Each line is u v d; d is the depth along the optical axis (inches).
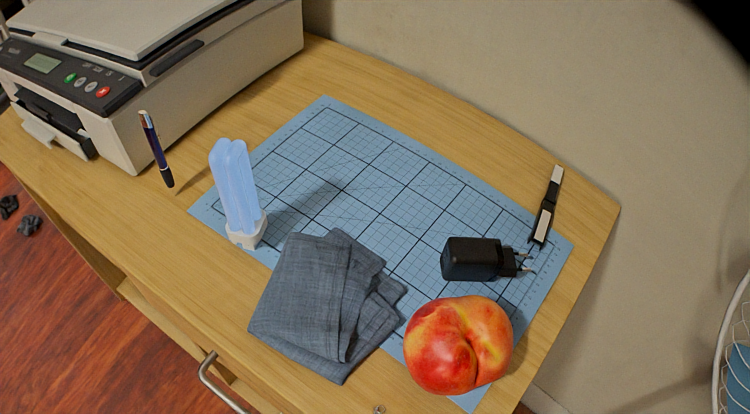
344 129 20.25
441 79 21.49
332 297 17.04
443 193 19.24
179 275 18.16
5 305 49.58
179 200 19.21
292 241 17.83
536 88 18.03
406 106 20.94
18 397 46.31
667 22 9.96
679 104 12.84
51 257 51.35
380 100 21.03
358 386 16.96
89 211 19.18
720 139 12.39
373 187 19.26
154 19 14.74
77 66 15.92
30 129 19.44
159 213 19.03
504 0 14.57
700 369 23.97
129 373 47.22
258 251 18.34
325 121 20.41
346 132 20.19
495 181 19.64
